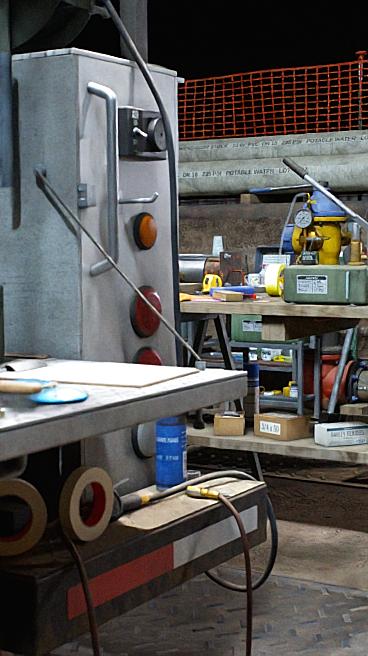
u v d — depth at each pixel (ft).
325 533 13.221
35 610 5.610
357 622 10.119
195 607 10.569
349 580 11.414
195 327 24.944
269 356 23.489
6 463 7.425
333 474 16.381
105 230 7.219
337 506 14.536
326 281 11.822
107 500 6.399
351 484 15.747
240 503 7.419
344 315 11.671
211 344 24.932
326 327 13.115
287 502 14.780
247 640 7.215
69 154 6.950
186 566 6.849
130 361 7.519
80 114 6.948
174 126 7.886
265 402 19.877
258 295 13.963
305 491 15.409
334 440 12.706
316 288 11.891
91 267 7.099
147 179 7.616
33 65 7.051
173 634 9.855
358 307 11.580
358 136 28.628
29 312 7.220
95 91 6.966
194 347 15.691
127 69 7.366
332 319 13.254
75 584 5.881
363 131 28.702
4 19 7.537
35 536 6.017
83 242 7.022
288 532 13.274
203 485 7.657
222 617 10.252
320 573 11.660
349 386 20.035
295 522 13.729
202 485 7.657
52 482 7.222
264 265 23.738
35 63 7.041
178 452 7.441
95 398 5.322
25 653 5.660
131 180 7.452
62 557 5.957
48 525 6.625
